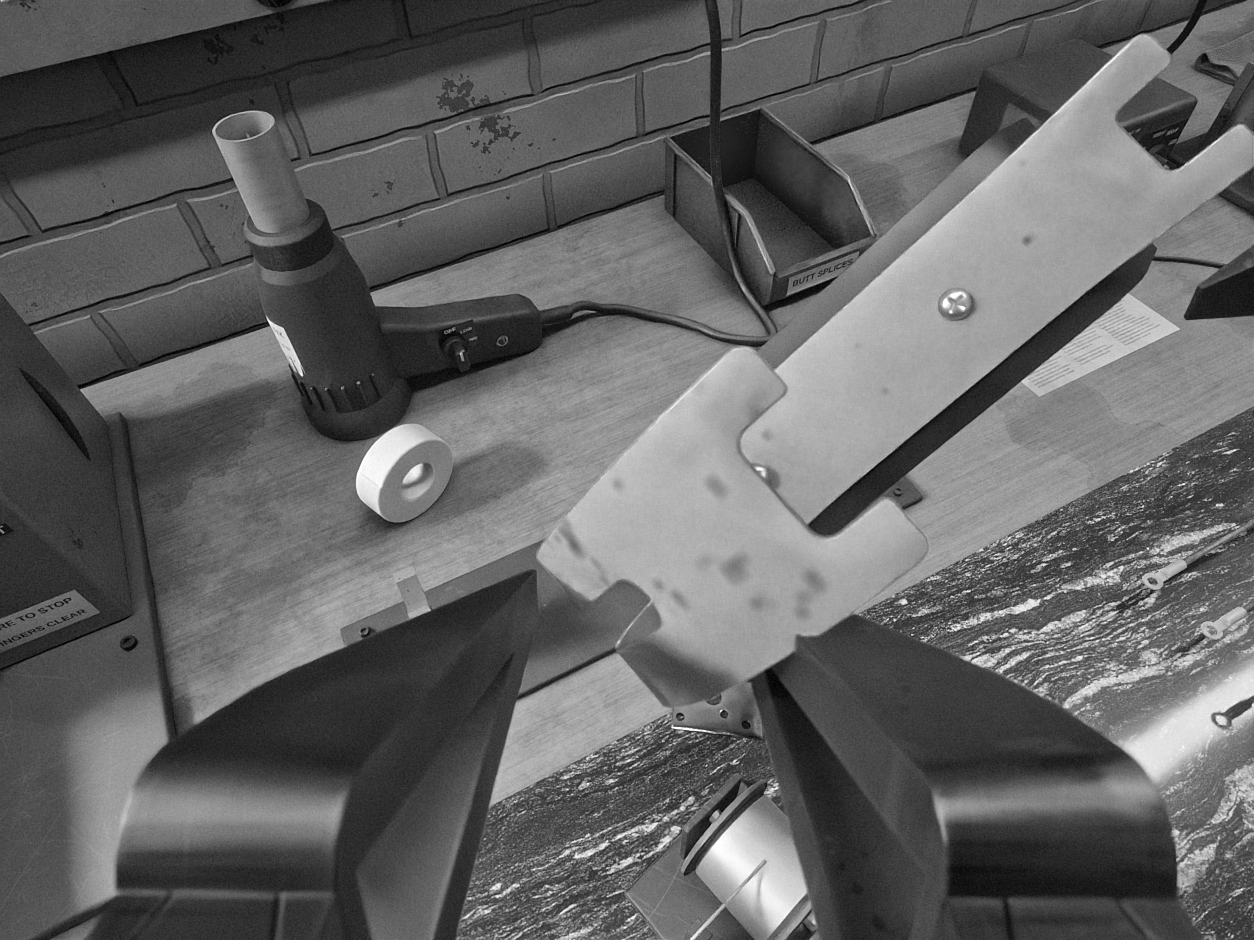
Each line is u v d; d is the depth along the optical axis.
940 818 0.066
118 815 0.456
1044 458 0.604
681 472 0.106
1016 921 0.065
